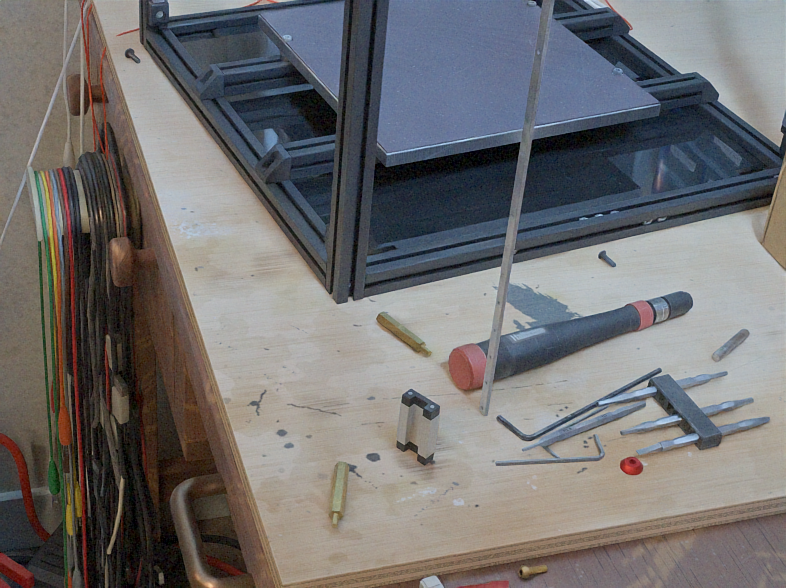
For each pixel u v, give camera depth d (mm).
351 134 646
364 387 653
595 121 802
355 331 687
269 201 767
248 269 721
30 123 1268
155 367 1346
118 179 961
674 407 648
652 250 768
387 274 707
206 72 835
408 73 821
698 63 964
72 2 1213
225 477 634
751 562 598
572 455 626
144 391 1359
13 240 1334
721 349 692
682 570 591
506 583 562
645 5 1036
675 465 627
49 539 1411
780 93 937
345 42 629
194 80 851
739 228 794
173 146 815
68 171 981
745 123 866
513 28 883
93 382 1045
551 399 657
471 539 579
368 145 655
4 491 1513
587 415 647
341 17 875
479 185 791
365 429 629
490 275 735
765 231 775
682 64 960
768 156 834
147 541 1111
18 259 1348
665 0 1047
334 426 629
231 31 924
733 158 841
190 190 778
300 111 844
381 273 705
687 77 877
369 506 590
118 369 1010
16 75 1237
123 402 1002
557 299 723
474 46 858
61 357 1002
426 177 793
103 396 1049
